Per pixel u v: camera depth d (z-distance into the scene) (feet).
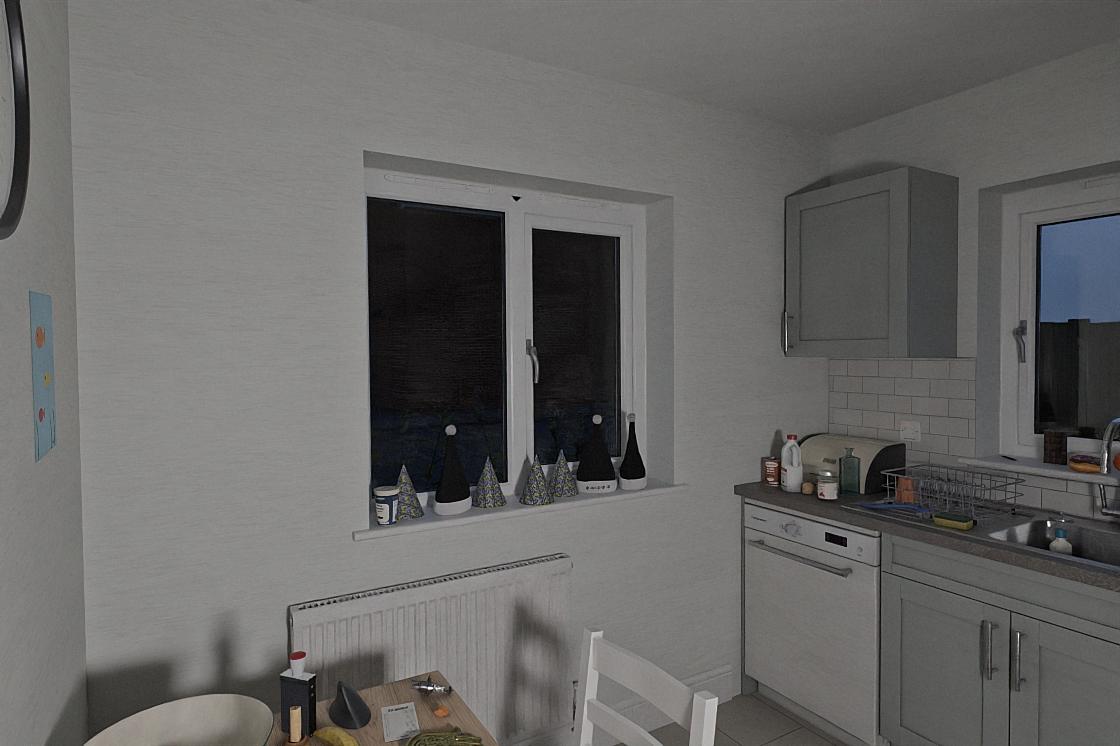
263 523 5.890
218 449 5.692
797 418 9.560
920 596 6.803
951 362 8.305
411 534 6.600
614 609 7.925
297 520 6.038
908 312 7.708
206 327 5.626
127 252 5.324
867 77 7.713
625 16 6.260
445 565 6.794
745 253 8.944
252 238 5.796
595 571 7.770
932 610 6.722
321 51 6.063
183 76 5.501
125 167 5.305
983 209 8.076
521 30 6.518
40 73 4.014
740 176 8.866
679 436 8.402
